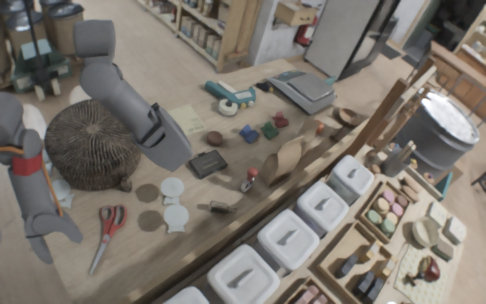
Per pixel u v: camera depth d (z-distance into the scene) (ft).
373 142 4.384
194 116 3.402
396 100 2.352
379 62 14.413
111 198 2.371
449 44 20.970
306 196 2.131
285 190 2.615
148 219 2.345
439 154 5.702
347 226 3.244
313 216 2.021
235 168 3.015
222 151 3.134
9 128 1.088
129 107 1.528
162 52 9.344
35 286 3.637
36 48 5.173
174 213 2.244
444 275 3.019
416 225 3.290
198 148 3.071
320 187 2.239
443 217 3.658
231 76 4.225
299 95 3.964
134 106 1.547
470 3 19.257
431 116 5.509
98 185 2.268
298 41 10.002
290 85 4.086
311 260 2.818
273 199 2.508
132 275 1.972
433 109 5.926
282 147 2.572
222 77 4.145
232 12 7.680
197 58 9.608
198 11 8.819
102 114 2.503
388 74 13.585
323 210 2.090
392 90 2.344
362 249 3.030
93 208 2.249
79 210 2.192
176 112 3.368
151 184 2.597
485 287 5.845
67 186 2.102
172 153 1.735
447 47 21.214
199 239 2.353
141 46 9.305
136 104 1.556
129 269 1.997
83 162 2.086
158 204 2.475
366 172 2.516
